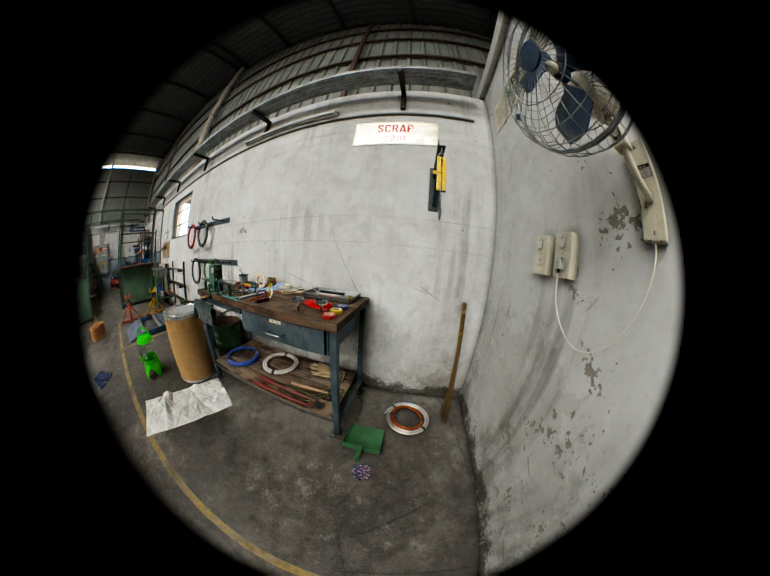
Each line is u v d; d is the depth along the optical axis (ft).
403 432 3.354
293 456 2.382
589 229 0.970
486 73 1.785
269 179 4.493
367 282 4.465
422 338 4.449
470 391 3.821
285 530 0.773
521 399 1.838
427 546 0.730
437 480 2.123
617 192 0.446
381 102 3.456
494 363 3.004
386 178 3.924
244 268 5.217
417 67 2.137
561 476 0.480
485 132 3.140
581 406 0.768
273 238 4.784
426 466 2.483
